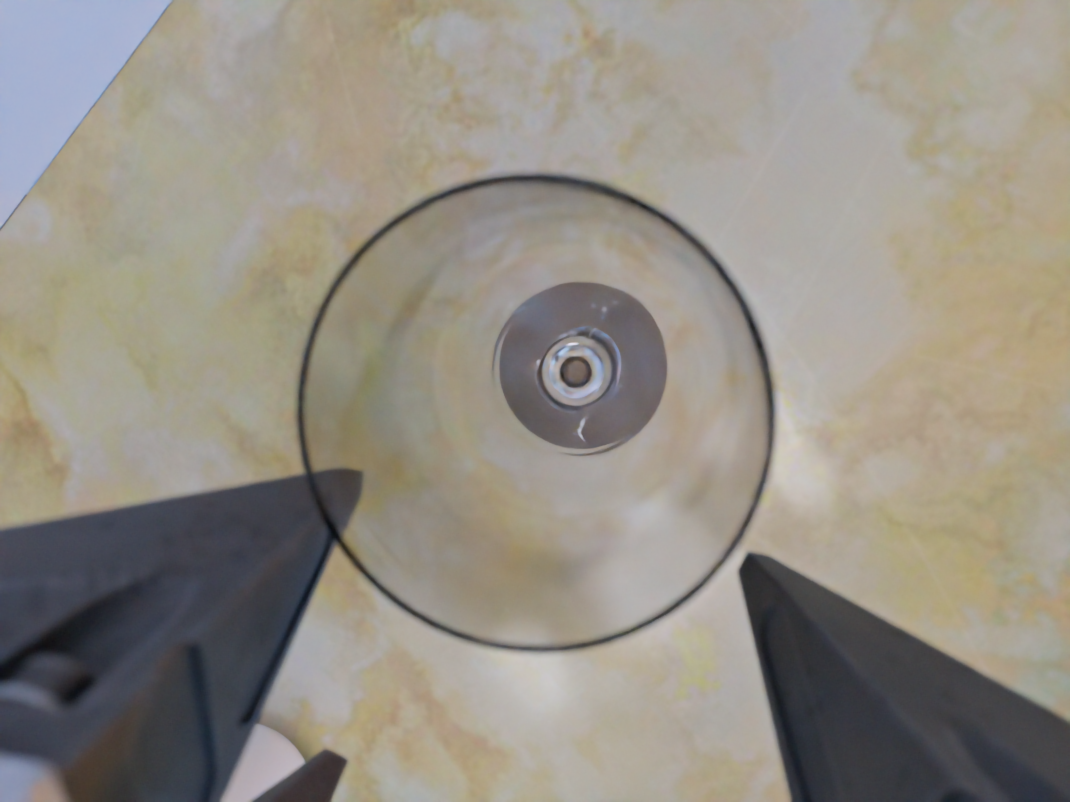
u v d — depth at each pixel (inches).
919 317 10.53
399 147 11.60
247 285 12.32
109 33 11.55
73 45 11.23
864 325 10.68
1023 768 2.21
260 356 12.43
